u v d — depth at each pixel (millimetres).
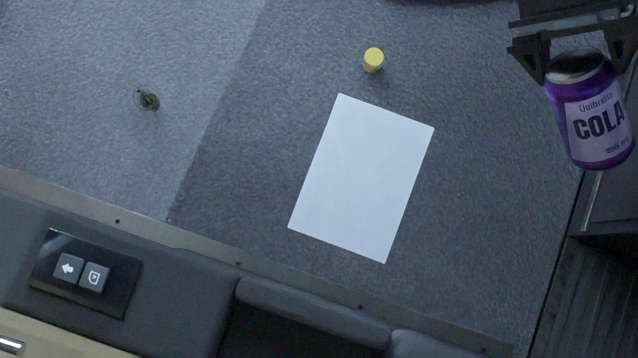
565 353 937
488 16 1011
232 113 992
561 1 637
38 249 539
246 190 980
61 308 534
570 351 937
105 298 531
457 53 1005
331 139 988
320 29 1007
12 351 450
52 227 541
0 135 985
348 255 971
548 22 653
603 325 943
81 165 982
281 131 990
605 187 878
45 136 986
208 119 991
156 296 536
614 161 687
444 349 544
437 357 536
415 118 993
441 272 969
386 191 980
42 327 520
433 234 975
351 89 997
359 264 969
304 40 1005
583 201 946
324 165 984
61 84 994
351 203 978
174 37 1004
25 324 511
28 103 991
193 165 983
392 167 984
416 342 542
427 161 987
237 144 987
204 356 532
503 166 987
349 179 982
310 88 997
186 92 995
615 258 954
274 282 851
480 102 997
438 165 986
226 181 981
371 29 1007
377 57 951
